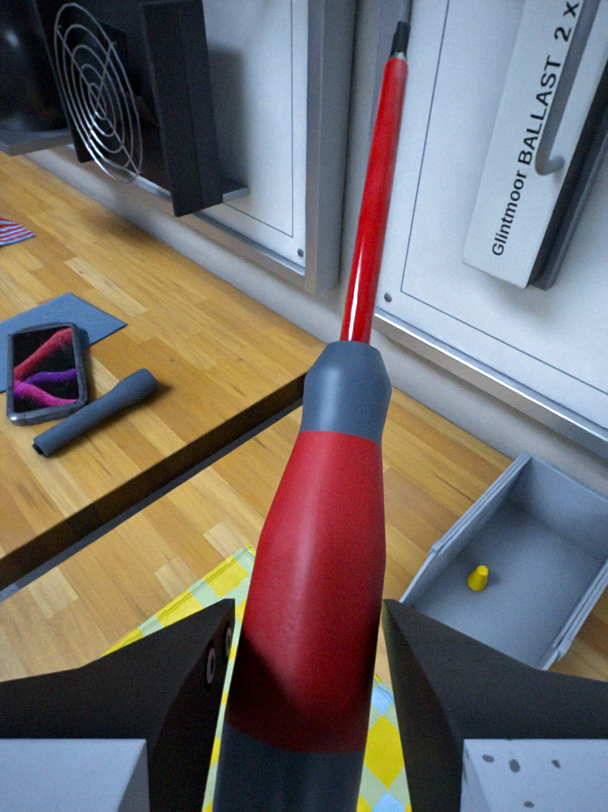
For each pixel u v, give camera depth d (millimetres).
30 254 868
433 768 67
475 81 371
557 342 424
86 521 515
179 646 84
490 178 355
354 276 128
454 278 467
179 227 847
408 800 341
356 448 109
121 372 651
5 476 527
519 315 438
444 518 504
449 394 585
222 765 95
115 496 526
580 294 391
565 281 395
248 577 453
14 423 575
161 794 60
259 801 88
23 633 413
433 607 434
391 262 512
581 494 446
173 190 548
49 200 1031
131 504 550
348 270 606
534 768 51
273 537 104
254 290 775
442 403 600
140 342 698
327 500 103
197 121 527
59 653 403
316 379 116
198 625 96
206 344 698
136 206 923
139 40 520
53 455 549
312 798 88
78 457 548
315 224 548
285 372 660
